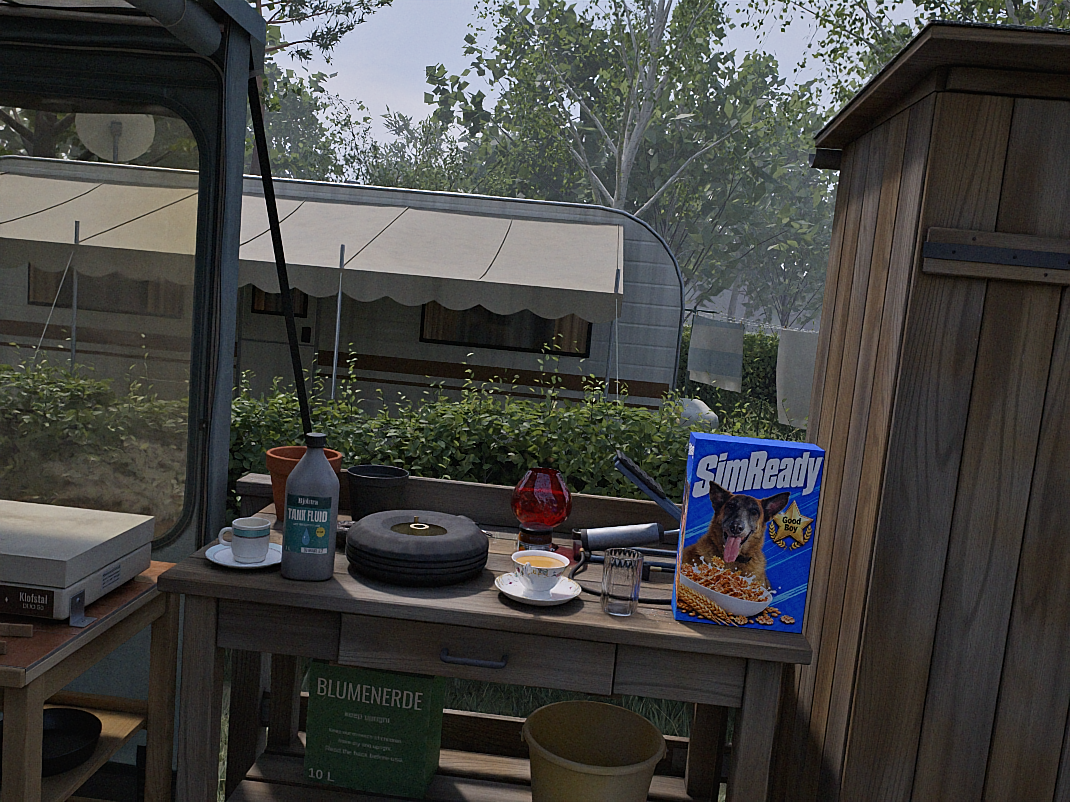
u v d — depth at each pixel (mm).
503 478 4475
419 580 1547
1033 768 1462
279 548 1667
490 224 6648
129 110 2039
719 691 1492
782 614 1507
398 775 1881
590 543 1831
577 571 1739
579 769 1625
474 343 6967
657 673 1496
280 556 1634
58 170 7056
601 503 1992
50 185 6847
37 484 4315
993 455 1412
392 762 1880
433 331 6963
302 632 1531
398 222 6382
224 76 1882
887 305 1496
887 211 1545
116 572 1775
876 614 1452
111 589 1764
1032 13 22582
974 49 1295
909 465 1422
